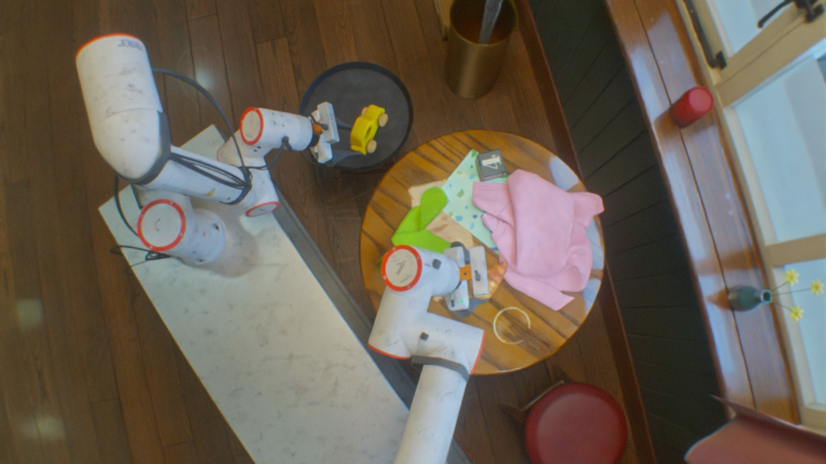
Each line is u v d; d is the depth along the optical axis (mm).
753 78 1086
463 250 1123
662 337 1624
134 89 805
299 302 1356
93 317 2082
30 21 2262
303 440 1310
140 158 807
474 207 1389
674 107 1220
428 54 2233
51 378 2047
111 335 2072
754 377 1169
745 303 1125
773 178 1150
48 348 2063
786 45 957
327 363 1336
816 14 847
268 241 1376
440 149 1410
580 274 1331
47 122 2193
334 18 2249
